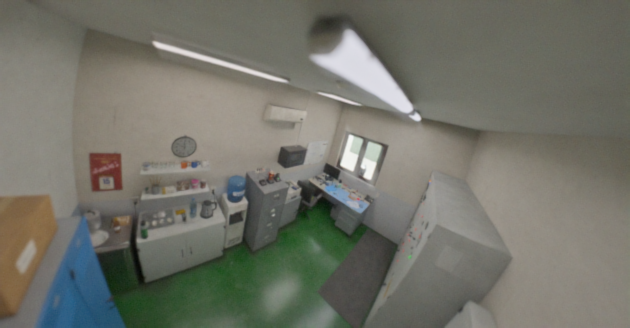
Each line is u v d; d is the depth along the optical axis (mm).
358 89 1198
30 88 389
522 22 118
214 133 1874
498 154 1252
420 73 443
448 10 162
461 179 2045
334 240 2491
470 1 133
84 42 789
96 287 362
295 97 2808
